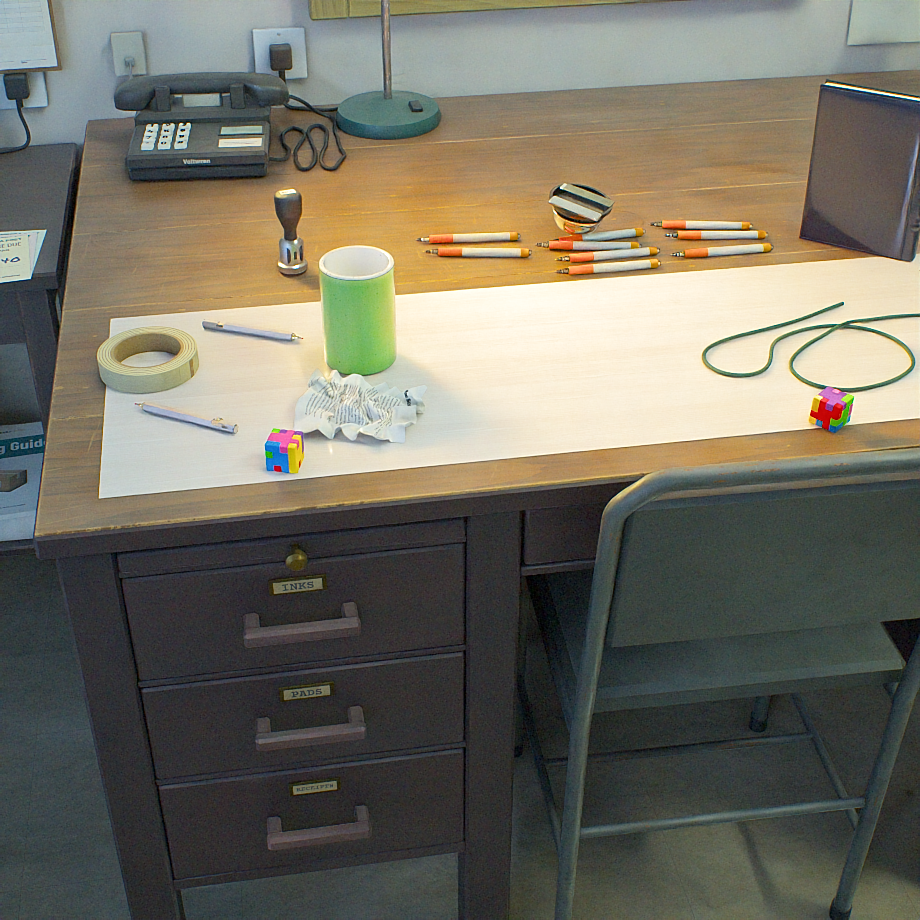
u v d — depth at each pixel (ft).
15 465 7.743
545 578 5.802
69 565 4.530
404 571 4.777
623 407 5.008
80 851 6.583
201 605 4.713
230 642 4.824
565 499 4.669
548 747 7.132
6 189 6.958
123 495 4.574
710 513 4.421
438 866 6.509
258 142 6.718
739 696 5.345
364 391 5.081
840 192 5.956
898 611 4.936
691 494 4.394
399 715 5.153
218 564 4.637
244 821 5.331
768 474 4.328
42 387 6.575
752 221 6.307
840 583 4.773
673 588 4.670
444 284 5.805
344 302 5.014
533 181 6.683
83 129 7.515
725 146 7.044
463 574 4.834
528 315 5.576
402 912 6.295
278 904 6.332
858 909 6.295
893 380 5.134
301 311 5.609
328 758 5.234
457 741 5.280
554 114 7.416
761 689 5.339
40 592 8.156
